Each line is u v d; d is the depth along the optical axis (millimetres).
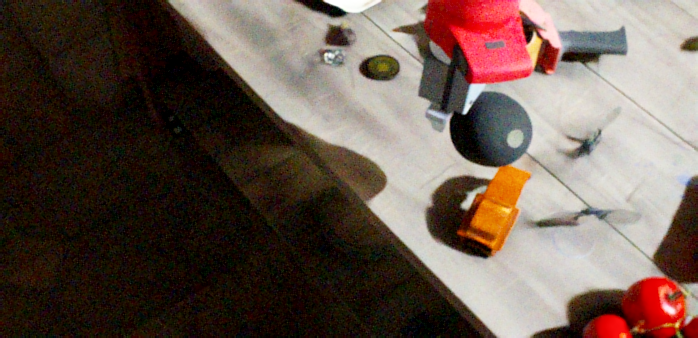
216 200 1848
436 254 936
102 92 2044
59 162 1900
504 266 928
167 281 1711
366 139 1040
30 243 1756
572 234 958
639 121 1074
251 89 1095
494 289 909
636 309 841
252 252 1765
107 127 1973
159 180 1878
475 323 902
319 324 1661
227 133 1727
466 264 928
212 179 1885
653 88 1113
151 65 1790
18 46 2139
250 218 1820
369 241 1569
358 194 986
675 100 1100
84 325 1638
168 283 1708
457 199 986
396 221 963
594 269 929
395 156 1024
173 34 1993
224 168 1670
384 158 1022
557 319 887
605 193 998
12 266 1718
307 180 1656
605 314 891
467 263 929
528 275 921
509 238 952
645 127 1068
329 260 1540
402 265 1538
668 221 974
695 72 1136
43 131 1958
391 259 1545
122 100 2030
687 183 1011
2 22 2197
